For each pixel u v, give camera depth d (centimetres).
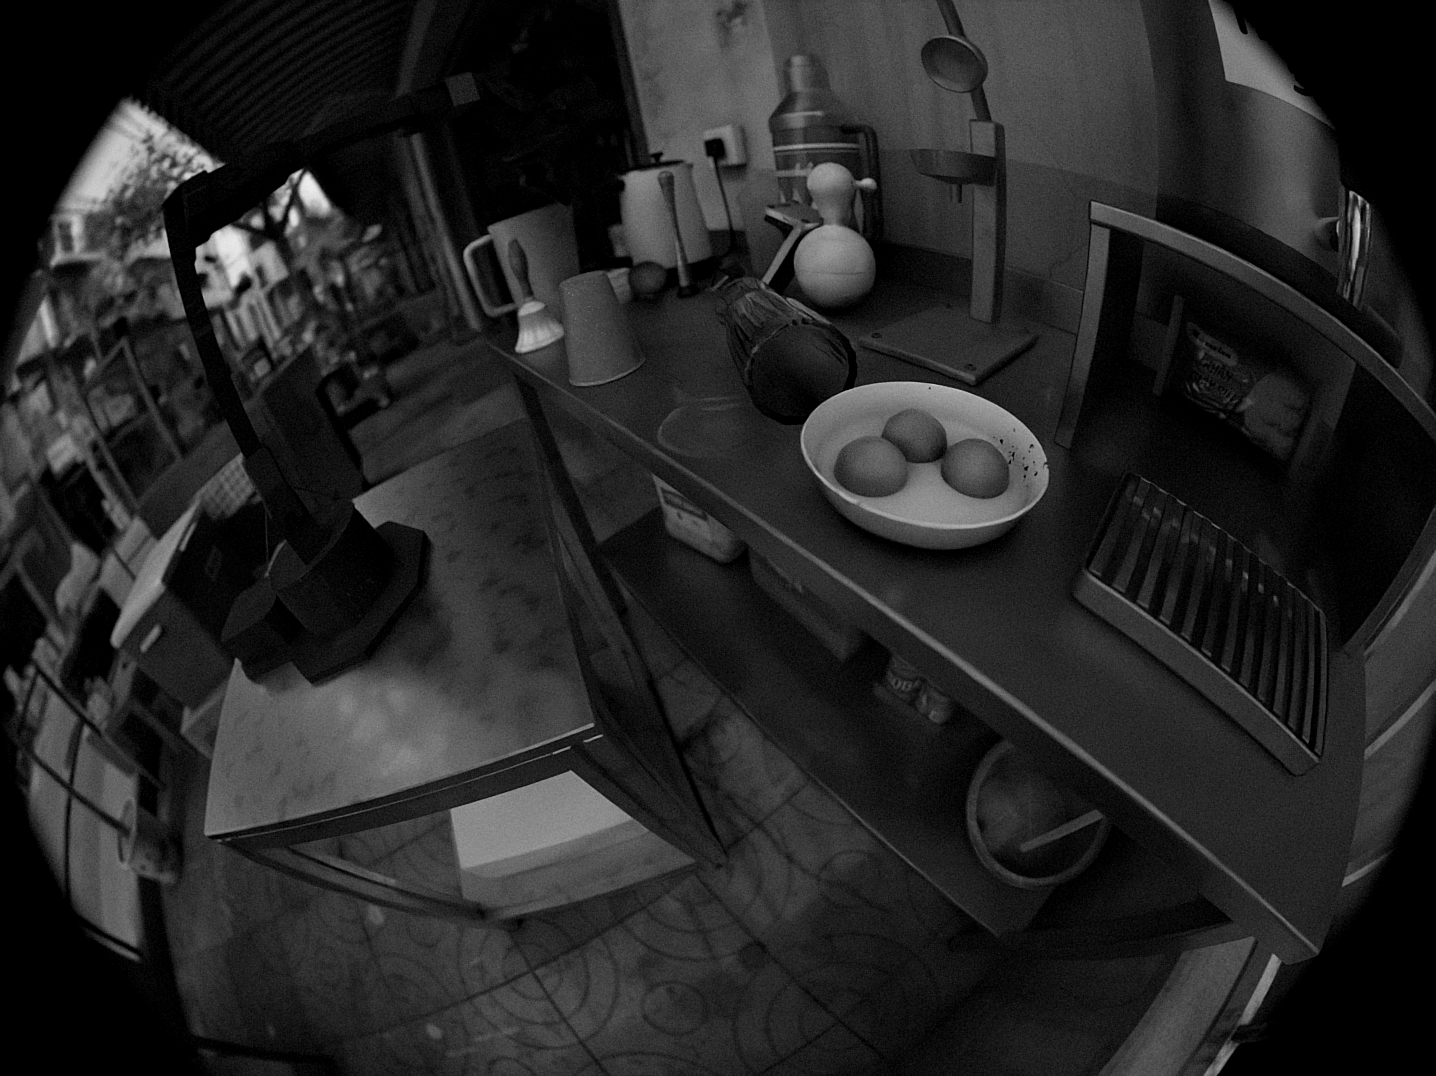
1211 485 22.4
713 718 96.1
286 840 23.8
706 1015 51.8
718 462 31.6
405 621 36.0
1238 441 25.3
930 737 64.1
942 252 51.5
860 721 68.5
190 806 73.5
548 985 56.4
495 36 146.2
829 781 62.6
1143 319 33.7
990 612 20.0
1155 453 25.9
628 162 392.4
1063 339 41.8
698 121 70.2
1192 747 12.0
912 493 26.1
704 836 55.3
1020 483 24.8
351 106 178.9
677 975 58.2
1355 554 9.8
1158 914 15.1
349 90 150.5
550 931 65.0
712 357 45.0
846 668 75.7
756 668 78.6
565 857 62.7
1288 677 10.9
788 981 55.3
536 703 28.9
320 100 132.4
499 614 35.1
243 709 30.0
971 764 59.3
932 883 48.3
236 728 28.2
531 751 26.8
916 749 63.3
